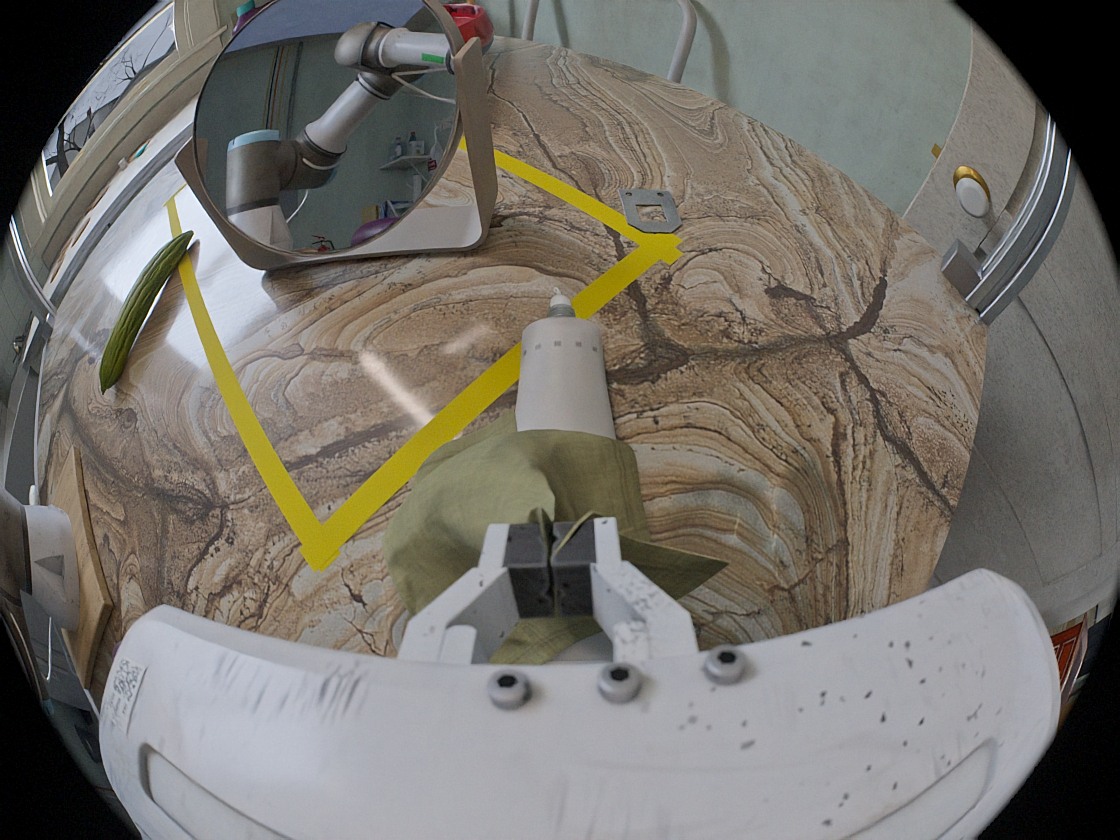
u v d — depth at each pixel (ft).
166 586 0.621
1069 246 0.409
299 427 0.751
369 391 0.775
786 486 0.697
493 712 0.164
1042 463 1.177
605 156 1.028
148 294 0.852
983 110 0.480
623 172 0.999
